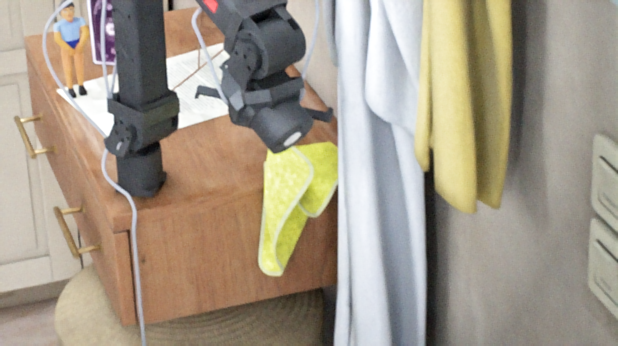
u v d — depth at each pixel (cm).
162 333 249.8
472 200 179.2
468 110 176.8
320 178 230.1
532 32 176.9
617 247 164.6
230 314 252.2
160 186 232.3
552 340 185.9
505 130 178.9
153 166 228.9
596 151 165.3
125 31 218.9
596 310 173.9
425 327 225.4
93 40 265.6
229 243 232.7
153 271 231.3
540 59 176.2
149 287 232.1
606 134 164.7
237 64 201.2
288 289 238.3
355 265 216.4
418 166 205.8
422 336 217.5
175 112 225.6
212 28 276.3
